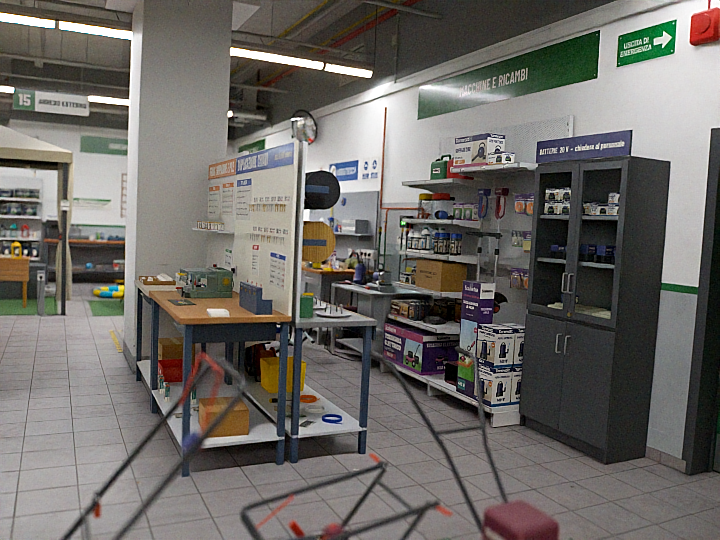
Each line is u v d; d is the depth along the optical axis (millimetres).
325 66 7374
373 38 7937
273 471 3699
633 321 4031
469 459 4048
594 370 4116
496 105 5709
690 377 3914
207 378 5052
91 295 10906
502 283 5491
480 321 4907
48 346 6697
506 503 2305
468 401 4970
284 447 4104
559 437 4461
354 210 8308
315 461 3890
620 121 4440
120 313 9110
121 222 13138
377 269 7220
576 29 4765
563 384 4367
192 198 5860
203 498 3289
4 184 12052
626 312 3994
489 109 5801
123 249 13204
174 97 5705
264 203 4172
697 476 3894
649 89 4217
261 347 5486
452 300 6146
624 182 3912
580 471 3916
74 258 12791
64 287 8678
